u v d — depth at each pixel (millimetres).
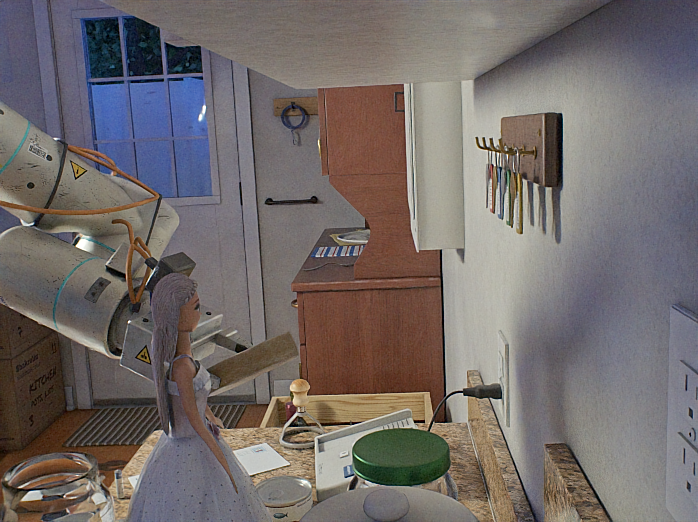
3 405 3248
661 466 437
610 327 529
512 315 961
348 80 1128
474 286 1391
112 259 854
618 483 524
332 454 1207
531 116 705
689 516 386
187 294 522
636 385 477
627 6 465
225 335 875
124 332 834
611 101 506
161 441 554
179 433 530
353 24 538
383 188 2210
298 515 1048
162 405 515
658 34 415
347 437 1287
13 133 865
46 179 890
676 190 398
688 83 377
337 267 2469
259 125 3484
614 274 514
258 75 3446
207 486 512
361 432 1291
